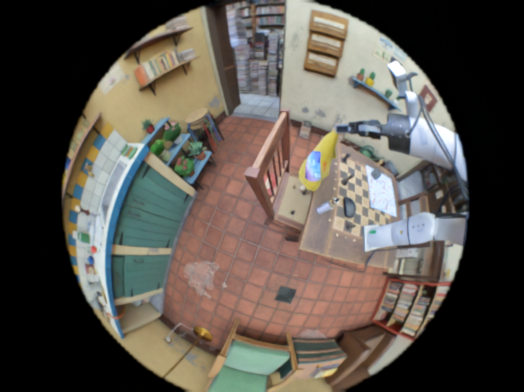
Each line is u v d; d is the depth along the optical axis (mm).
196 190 1316
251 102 1975
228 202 1259
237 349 422
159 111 675
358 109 903
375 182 498
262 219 1196
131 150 432
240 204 1250
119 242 366
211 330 750
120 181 354
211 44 470
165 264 900
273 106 1893
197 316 810
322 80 799
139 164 445
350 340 432
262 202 482
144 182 558
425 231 108
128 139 490
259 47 1026
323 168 312
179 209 1029
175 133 776
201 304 878
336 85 777
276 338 735
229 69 1108
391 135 97
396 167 1206
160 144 683
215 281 985
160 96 570
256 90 2042
